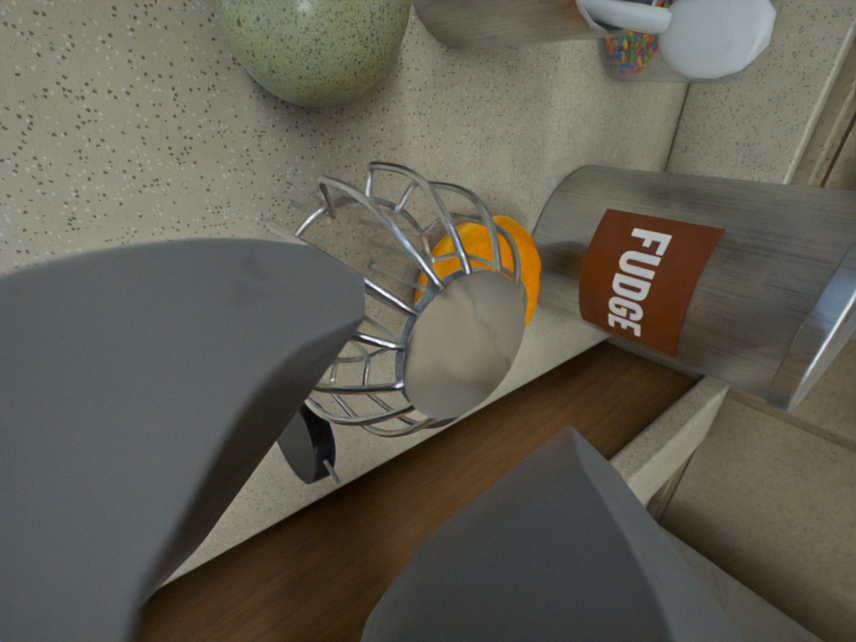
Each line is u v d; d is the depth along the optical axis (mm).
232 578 249
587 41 253
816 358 185
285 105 162
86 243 140
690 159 368
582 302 282
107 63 126
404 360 102
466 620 67
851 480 364
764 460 416
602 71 274
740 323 206
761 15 110
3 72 114
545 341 378
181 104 141
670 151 379
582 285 273
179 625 226
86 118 128
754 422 412
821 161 315
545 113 256
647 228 237
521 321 127
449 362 112
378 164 131
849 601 395
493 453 343
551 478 71
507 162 252
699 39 120
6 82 115
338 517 287
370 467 290
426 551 102
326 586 245
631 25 135
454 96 209
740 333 208
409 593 86
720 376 238
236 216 167
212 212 161
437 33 184
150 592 72
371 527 281
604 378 443
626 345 501
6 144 119
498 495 90
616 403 404
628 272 245
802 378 193
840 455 364
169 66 135
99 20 121
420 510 293
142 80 132
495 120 233
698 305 219
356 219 202
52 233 134
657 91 326
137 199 144
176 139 144
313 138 173
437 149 216
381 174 201
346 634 222
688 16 121
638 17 132
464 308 107
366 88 139
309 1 107
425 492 307
